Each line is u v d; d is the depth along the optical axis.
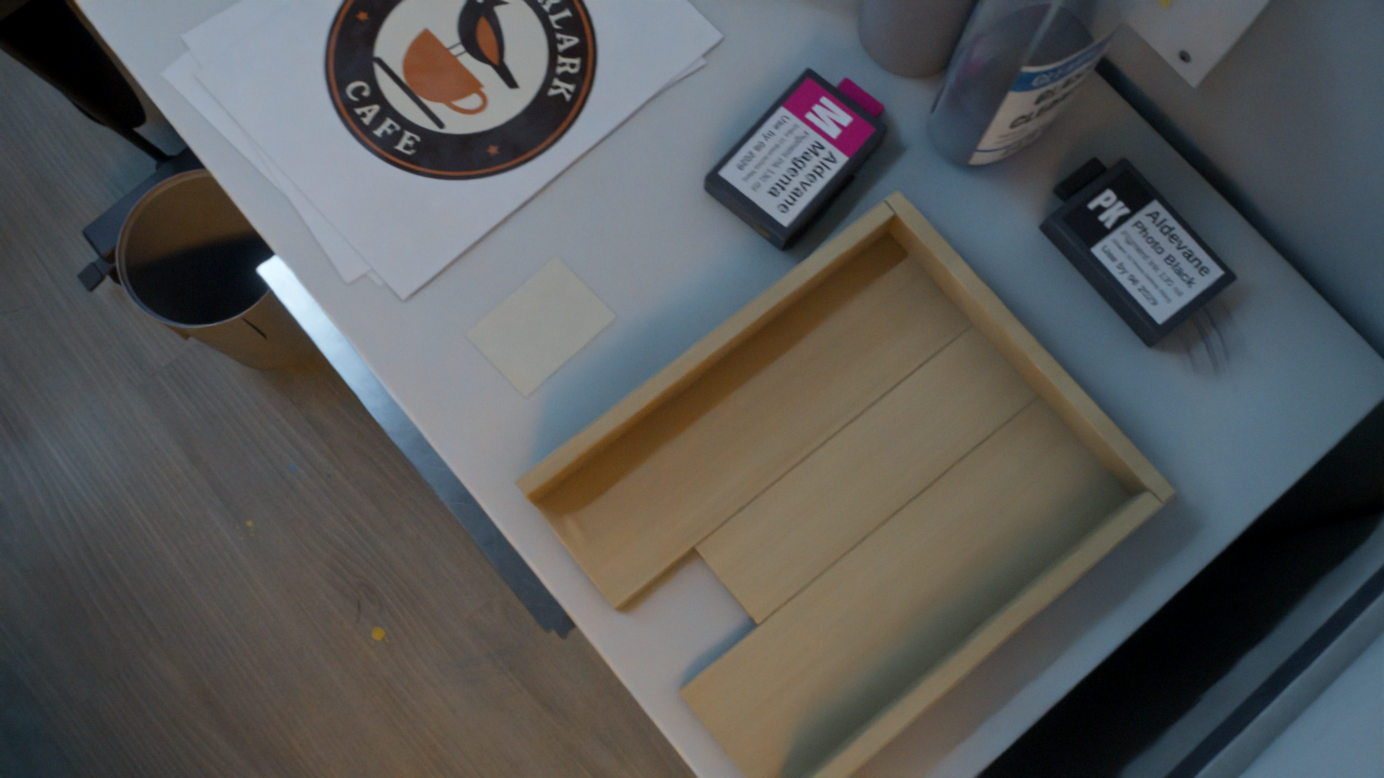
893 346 0.746
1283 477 0.737
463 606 1.558
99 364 1.633
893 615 0.705
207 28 0.804
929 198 0.781
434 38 0.804
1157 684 0.897
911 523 0.718
